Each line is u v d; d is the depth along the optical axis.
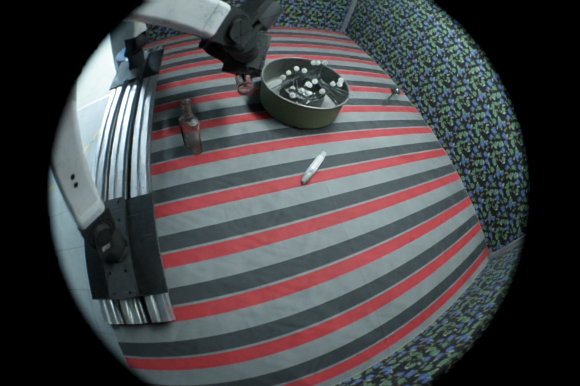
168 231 0.414
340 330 0.390
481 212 0.598
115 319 0.267
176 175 0.472
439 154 0.705
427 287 0.464
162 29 0.699
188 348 0.317
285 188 0.511
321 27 1.004
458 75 0.544
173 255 0.396
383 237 0.504
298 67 0.620
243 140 0.549
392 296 0.441
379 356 0.368
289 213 0.486
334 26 1.011
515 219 0.431
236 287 0.396
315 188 0.527
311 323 0.389
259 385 0.307
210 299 0.375
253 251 0.435
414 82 0.765
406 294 0.447
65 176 0.141
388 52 0.828
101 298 0.271
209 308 0.366
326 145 0.594
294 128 0.599
